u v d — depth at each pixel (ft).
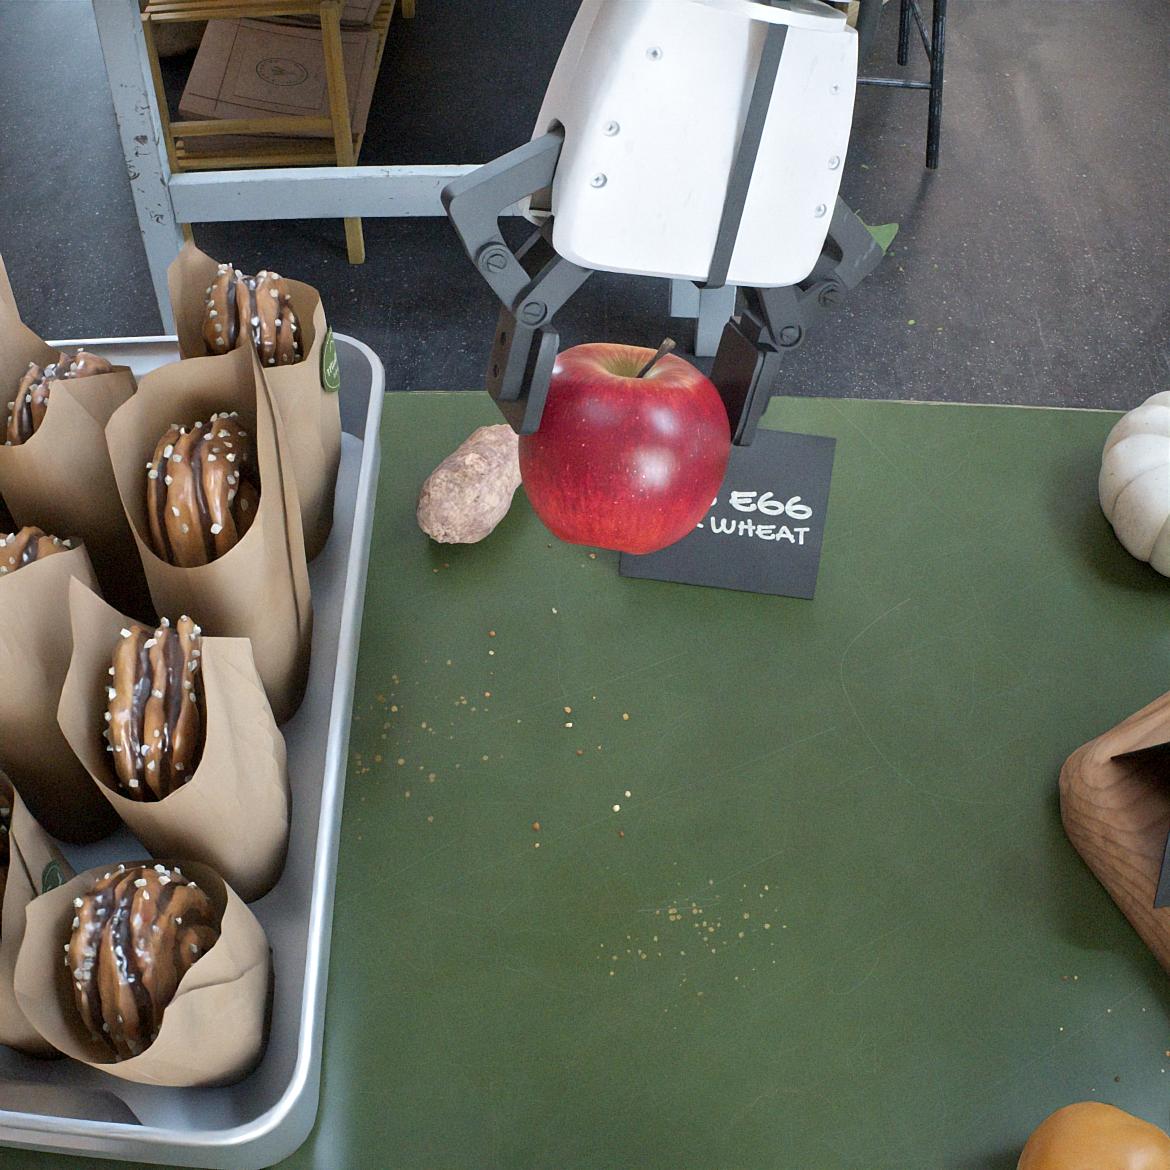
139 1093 1.988
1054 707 2.394
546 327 1.687
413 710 2.397
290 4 6.541
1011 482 2.690
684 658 2.457
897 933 2.157
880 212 7.877
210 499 1.977
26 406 2.097
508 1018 2.082
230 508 2.030
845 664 2.449
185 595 2.010
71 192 8.070
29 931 1.575
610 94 1.522
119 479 1.998
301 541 2.226
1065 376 7.126
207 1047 1.702
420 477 2.694
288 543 2.184
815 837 2.257
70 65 8.942
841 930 2.162
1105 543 2.604
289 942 2.140
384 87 8.615
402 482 2.687
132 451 2.031
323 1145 1.961
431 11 9.170
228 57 7.386
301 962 2.121
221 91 7.196
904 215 7.866
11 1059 2.009
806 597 2.525
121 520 2.234
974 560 2.579
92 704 1.876
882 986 2.106
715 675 2.437
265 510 2.012
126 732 1.770
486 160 8.137
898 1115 1.983
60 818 2.149
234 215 6.526
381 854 2.241
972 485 2.684
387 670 2.443
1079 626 2.493
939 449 2.737
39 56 9.043
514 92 8.559
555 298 1.661
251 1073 2.003
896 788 2.307
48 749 1.984
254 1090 1.998
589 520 1.769
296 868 2.214
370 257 7.632
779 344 1.792
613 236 1.613
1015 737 2.360
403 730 2.374
